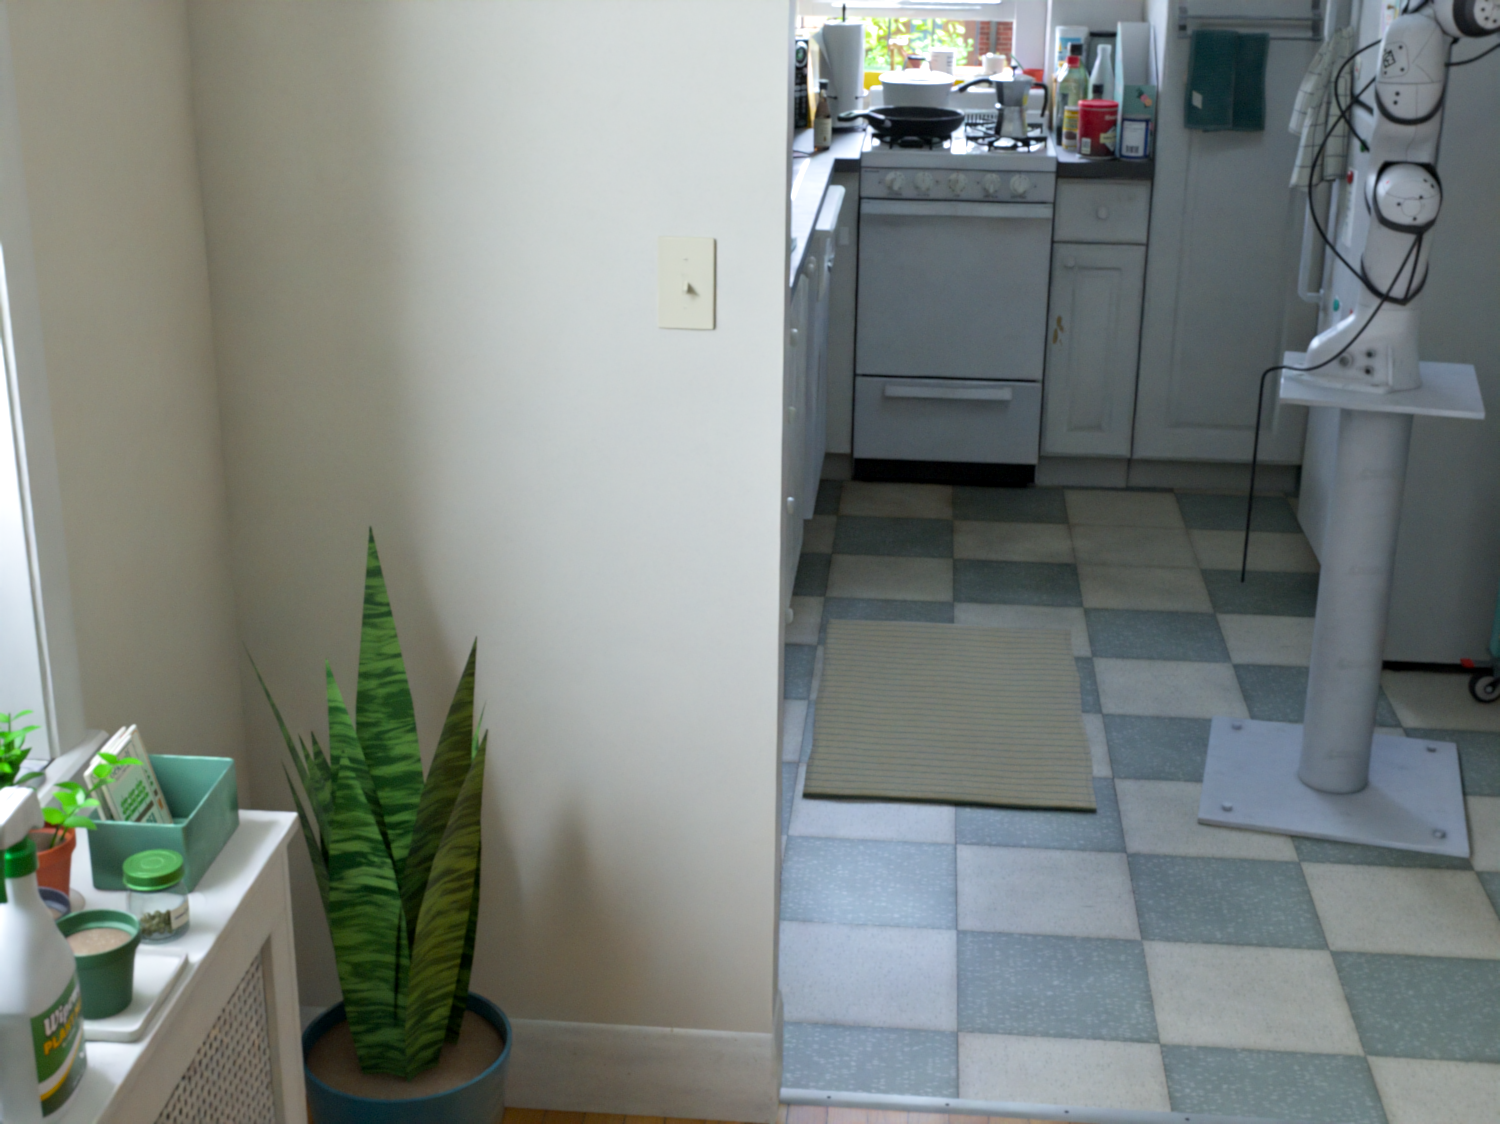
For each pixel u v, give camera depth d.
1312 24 5.111
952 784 3.887
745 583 2.617
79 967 1.721
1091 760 3.992
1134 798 3.858
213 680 2.621
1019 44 5.978
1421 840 3.684
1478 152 4.055
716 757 2.704
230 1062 2.023
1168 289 5.400
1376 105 3.475
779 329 2.500
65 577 2.118
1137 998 3.200
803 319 4.556
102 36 2.190
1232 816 3.765
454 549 2.637
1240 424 5.506
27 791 1.583
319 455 2.609
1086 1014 3.155
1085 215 5.354
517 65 2.420
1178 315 5.429
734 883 2.766
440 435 2.585
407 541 2.639
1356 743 3.826
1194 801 3.849
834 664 4.432
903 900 3.483
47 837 1.917
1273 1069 3.021
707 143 2.431
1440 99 3.442
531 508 2.608
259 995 2.113
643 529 2.604
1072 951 3.331
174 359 2.439
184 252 2.457
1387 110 3.458
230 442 2.614
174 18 2.394
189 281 2.478
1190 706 4.264
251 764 2.770
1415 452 4.271
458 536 2.630
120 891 1.974
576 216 2.475
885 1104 2.923
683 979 2.824
